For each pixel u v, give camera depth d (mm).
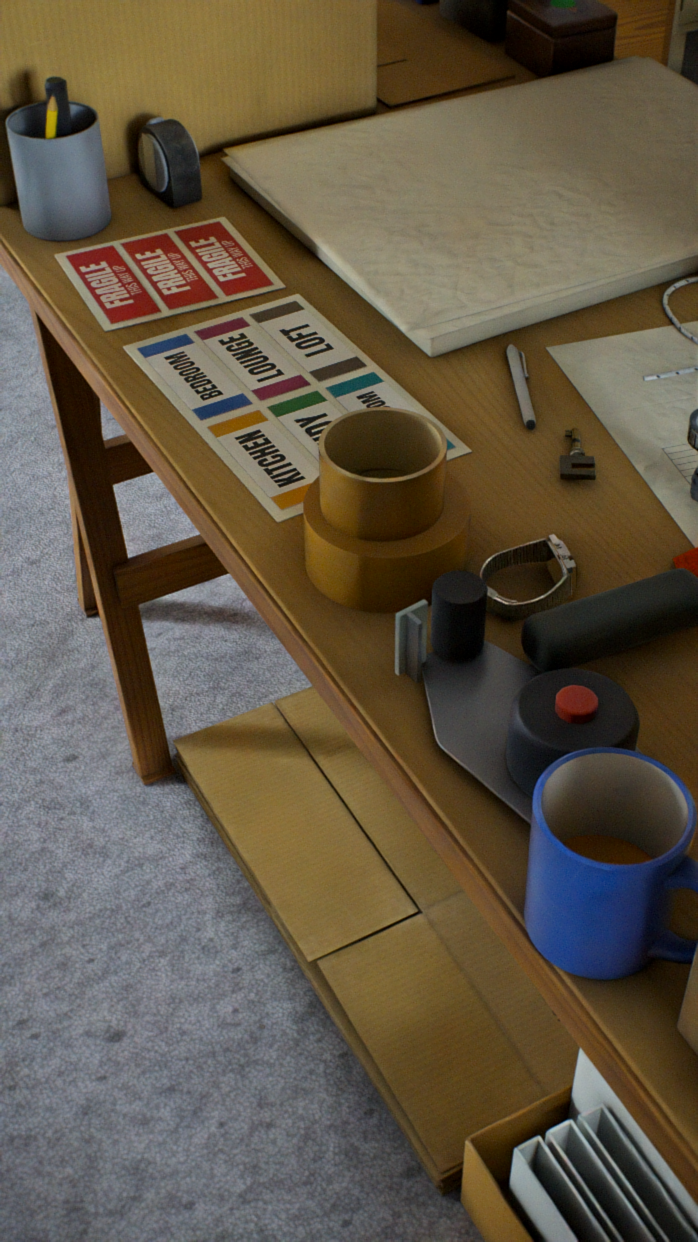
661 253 1291
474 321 1211
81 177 1329
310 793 1785
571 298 1250
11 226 1385
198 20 1401
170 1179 1491
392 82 1613
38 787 1879
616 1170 1303
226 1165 1502
